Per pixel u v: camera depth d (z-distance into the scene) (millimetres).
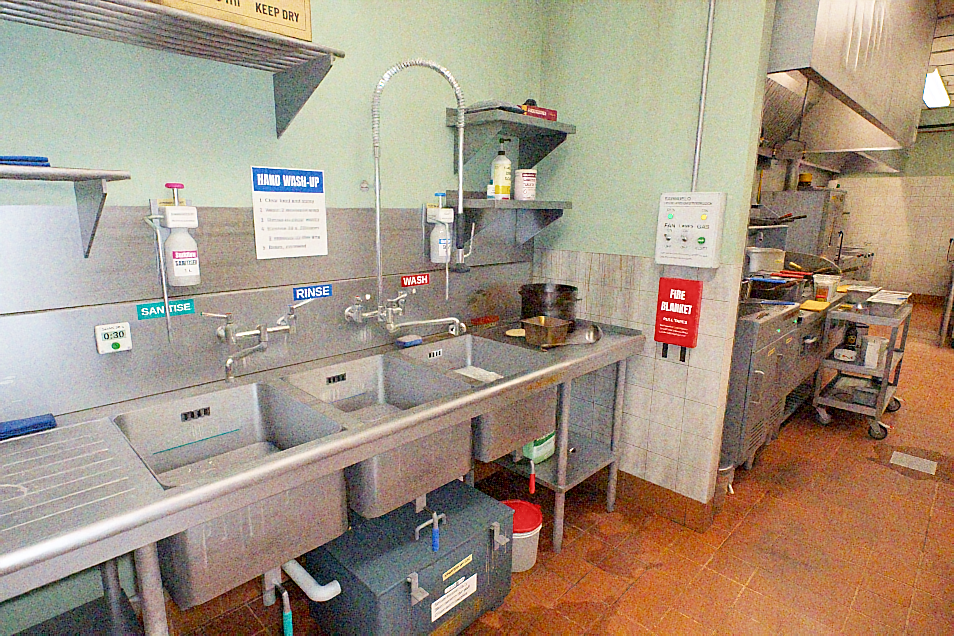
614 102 2336
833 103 4599
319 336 1904
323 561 1665
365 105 1927
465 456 1669
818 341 3626
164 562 1140
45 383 1354
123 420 1405
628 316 2436
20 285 1314
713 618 1852
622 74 2291
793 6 1908
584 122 2456
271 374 1742
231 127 1609
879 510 2534
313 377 1800
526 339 2179
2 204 1267
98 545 908
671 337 2259
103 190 1127
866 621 1847
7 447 1212
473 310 2467
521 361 2129
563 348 2127
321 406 1473
